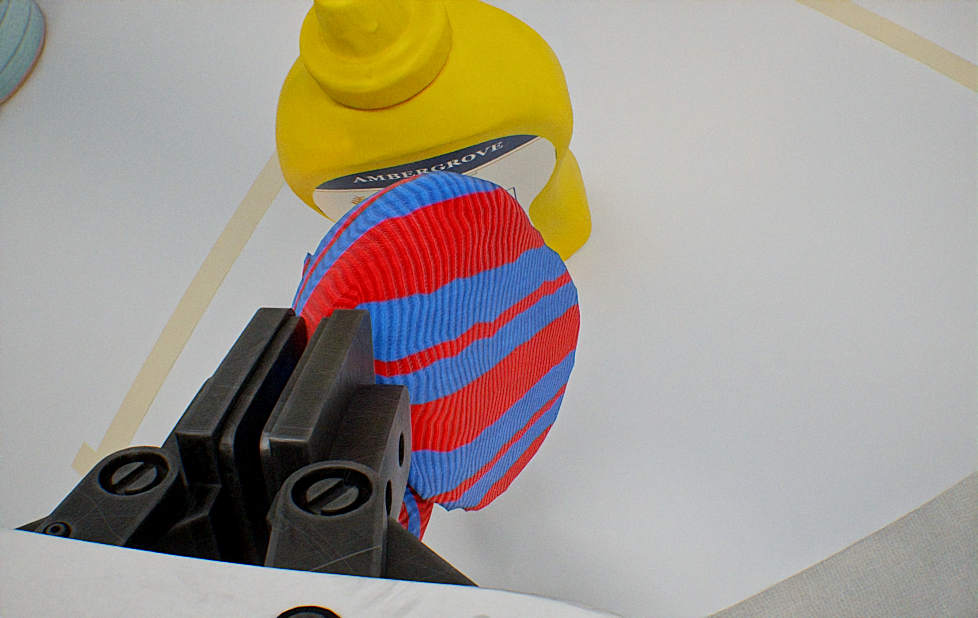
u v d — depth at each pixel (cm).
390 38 20.1
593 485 33.6
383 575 8.3
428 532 34.2
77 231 41.3
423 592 5.8
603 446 33.9
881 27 36.5
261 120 40.8
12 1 41.1
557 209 30.5
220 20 43.2
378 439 11.1
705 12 38.2
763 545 31.7
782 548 31.6
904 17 36.4
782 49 37.0
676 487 33.0
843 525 31.3
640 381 34.4
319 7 19.0
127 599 5.5
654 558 32.4
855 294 33.6
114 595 5.5
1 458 38.8
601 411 34.3
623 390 34.4
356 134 22.1
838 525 31.4
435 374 15.3
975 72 35.0
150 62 43.4
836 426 32.4
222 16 43.2
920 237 33.7
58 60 45.1
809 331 33.6
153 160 41.5
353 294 13.8
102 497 8.8
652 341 34.7
